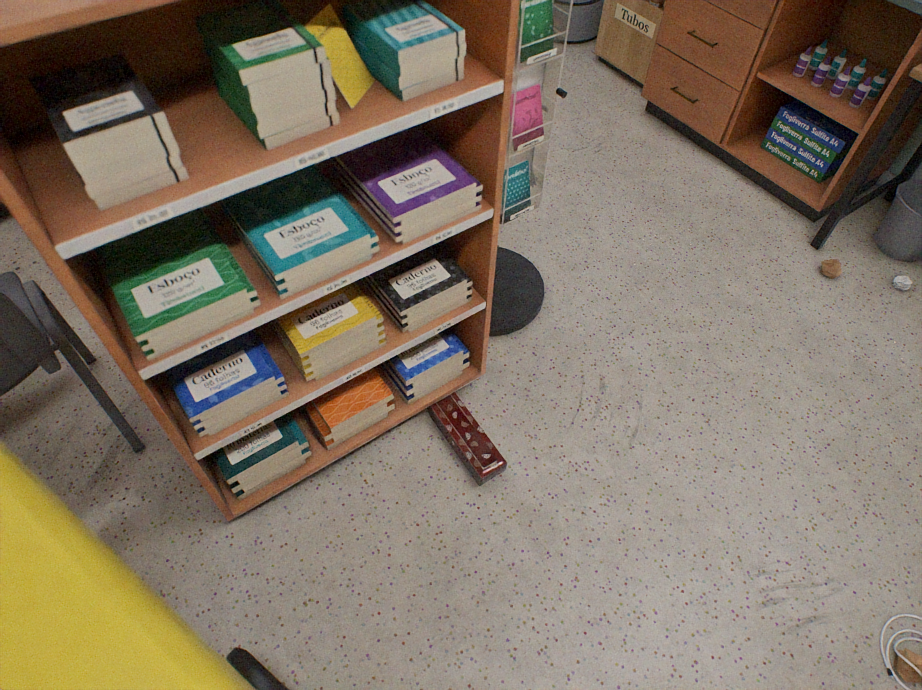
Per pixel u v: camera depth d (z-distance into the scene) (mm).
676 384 2103
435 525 1790
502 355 2163
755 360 2171
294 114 1042
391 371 1890
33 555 437
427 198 1348
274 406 1501
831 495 1868
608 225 2579
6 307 1300
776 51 2468
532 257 2457
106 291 1279
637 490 1867
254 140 1073
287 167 1052
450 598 1668
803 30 2482
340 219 1322
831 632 1632
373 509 1816
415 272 1649
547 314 2280
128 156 927
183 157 1041
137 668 393
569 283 2376
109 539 1746
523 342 2199
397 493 1847
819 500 1858
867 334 2251
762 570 1728
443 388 1945
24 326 1368
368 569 1711
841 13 2569
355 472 1886
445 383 1953
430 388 1918
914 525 1815
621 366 2144
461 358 1905
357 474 1882
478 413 2020
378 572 1706
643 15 2992
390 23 1139
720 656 1593
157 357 1181
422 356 1859
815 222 2617
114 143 903
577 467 1910
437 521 1797
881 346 2219
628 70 3220
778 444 1971
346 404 1782
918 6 1907
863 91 2291
